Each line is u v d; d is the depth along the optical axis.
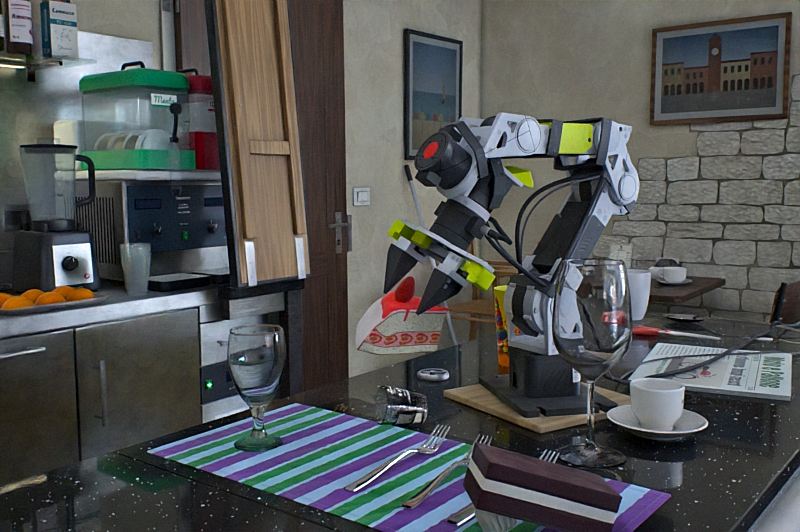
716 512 0.746
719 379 1.200
